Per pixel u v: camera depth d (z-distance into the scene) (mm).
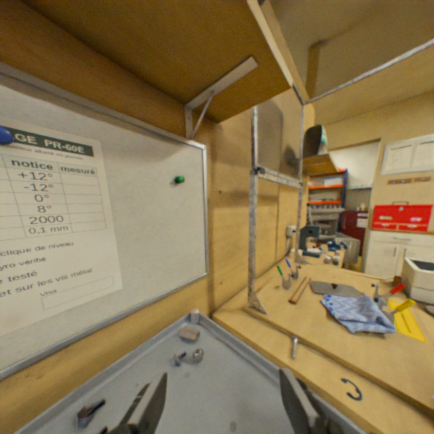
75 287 277
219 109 431
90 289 293
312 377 362
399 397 333
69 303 273
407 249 2014
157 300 395
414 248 1977
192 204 453
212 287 574
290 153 769
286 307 572
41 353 255
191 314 445
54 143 243
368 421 298
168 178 388
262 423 247
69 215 262
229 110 436
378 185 2332
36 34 234
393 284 717
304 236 1099
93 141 275
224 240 600
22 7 226
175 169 400
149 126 339
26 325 242
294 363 392
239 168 628
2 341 229
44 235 244
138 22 234
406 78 1751
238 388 290
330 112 2293
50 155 241
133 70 311
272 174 608
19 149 221
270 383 298
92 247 288
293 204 1224
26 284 237
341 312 519
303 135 950
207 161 494
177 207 416
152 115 355
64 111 248
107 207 299
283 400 109
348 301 575
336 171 1275
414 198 2136
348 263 2687
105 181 293
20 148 222
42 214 240
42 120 234
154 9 220
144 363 337
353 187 3310
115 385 300
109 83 294
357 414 307
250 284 555
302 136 881
